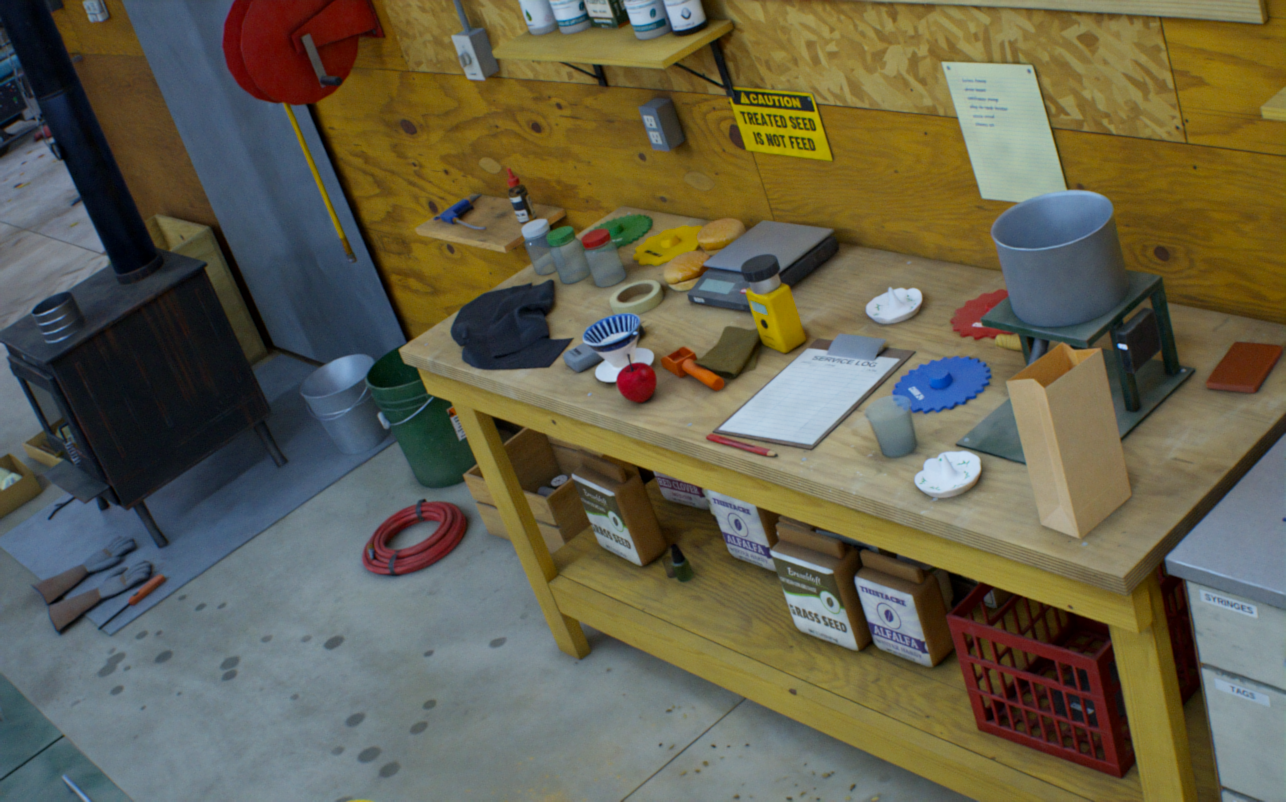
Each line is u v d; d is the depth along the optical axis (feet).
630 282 12.707
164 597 17.168
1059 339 8.987
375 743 14.025
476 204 15.490
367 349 19.295
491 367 12.200
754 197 12.687
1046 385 8.449
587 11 12.549
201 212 21.251
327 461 18.596
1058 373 8.476
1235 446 8.699
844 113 11.443
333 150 17.487
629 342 11.287
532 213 14.656
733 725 12.862
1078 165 10.116
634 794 12.531
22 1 16.639
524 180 14.991
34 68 16.945
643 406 11.046
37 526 19.530
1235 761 8.586
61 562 18.542
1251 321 9.652
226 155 19.397
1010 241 9.339
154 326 17.660
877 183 11.582
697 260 12.258
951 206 11.157
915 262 11.579
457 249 16.615
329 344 20.065
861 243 12.055
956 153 10.852
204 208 21.099
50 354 17.047
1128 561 8.206
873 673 11.602
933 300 11.051
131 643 16.617
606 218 13.894
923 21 10.422
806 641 12.132
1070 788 10.078
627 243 13.323
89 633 17.045
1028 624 10.943
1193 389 9.265
